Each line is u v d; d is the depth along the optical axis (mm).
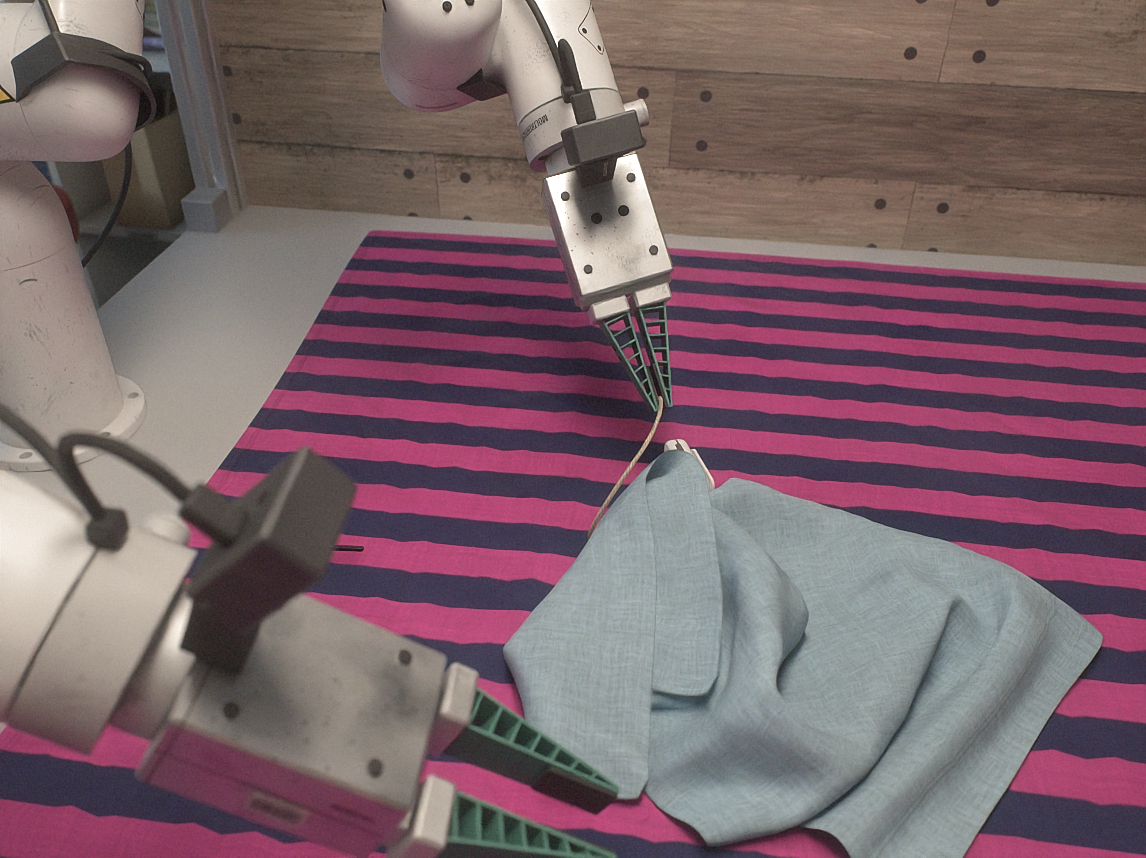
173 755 323
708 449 759
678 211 1072
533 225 1103
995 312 945
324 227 1092
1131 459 754
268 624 353
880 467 742
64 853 481
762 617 521
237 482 719
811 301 959
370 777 334
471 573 644
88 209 2100
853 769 486
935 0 917
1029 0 906
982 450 762
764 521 656
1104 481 731
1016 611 573
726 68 979
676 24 961
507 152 1061
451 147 1066
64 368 712
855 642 564
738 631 530
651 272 669
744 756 496
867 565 632
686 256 1039
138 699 321
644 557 598
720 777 502
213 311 932
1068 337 907
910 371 855
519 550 661
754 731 489
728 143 1021
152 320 917
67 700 306
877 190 1028
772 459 749
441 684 392
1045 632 576
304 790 330
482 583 637
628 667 542
